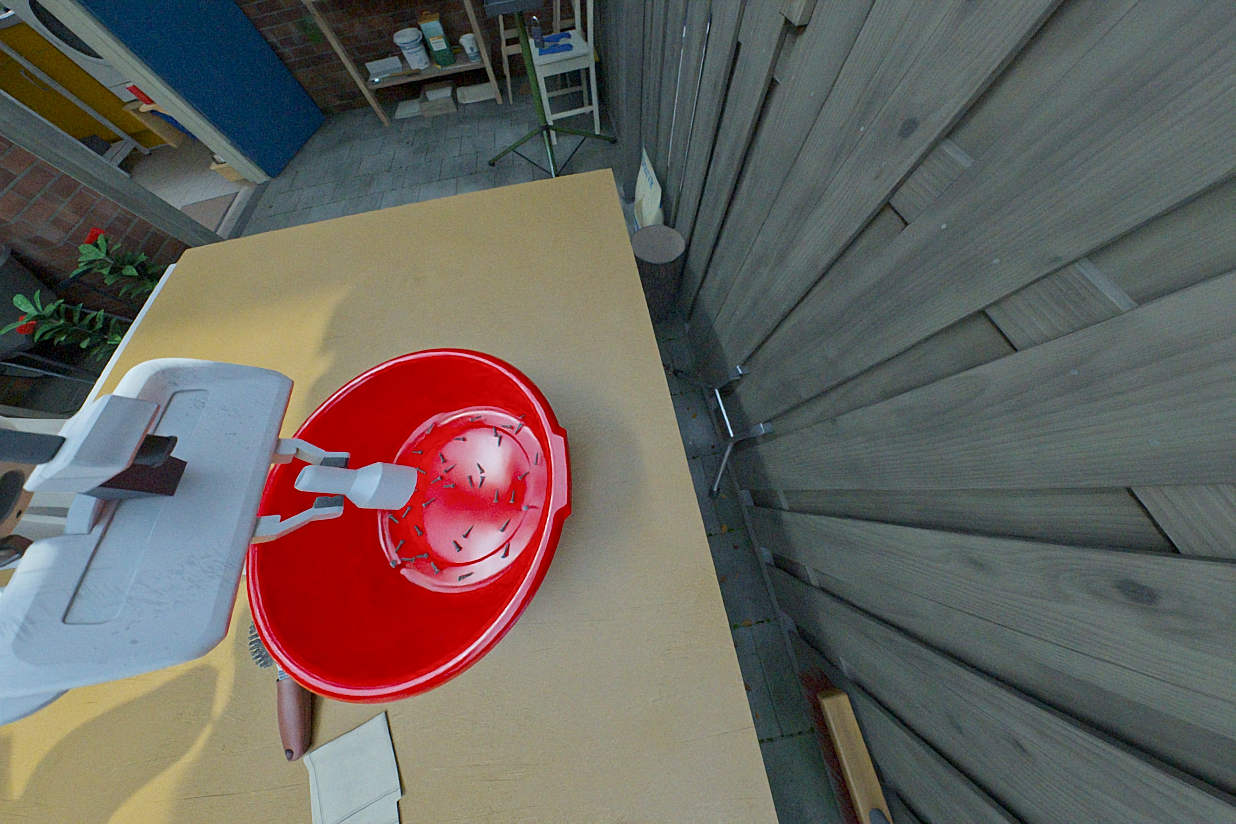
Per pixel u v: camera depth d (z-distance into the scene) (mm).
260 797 302
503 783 299
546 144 1533
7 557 117
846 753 525
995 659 344
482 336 540
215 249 711
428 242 658
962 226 284
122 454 110
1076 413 231
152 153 2553
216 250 709
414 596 364
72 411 1407
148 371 163
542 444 445
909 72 299
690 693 320
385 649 277
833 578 636
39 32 1821
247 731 327
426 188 1943
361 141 2284
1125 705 242
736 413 921
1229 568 172
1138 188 183
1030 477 267
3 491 126
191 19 1639
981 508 336
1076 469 236
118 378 562
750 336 745
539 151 2028
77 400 1427
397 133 2291
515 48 2085
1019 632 293
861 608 565
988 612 320
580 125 2134
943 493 377
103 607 121
